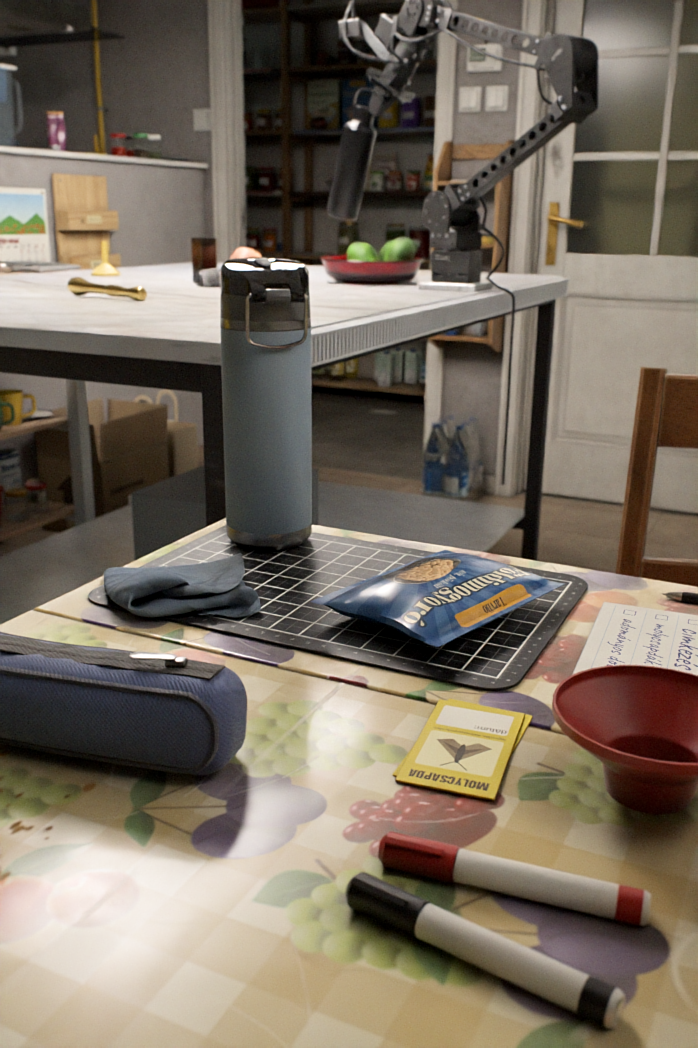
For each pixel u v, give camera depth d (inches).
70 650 22.58
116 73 162.04
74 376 52.57
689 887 18.20
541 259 143.08
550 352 106.44
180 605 29.54
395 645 27.98
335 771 21.82
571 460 149.05
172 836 19.47
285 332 32.97
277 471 34.29
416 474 163.92
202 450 170.09
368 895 17.07
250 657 27.35
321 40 219.07
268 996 15.54
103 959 16.25
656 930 17.10
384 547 36.16
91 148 167.99
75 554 96.39
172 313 61.09
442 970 16.12
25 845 19.13
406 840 18.31
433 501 115.86
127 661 21.91
